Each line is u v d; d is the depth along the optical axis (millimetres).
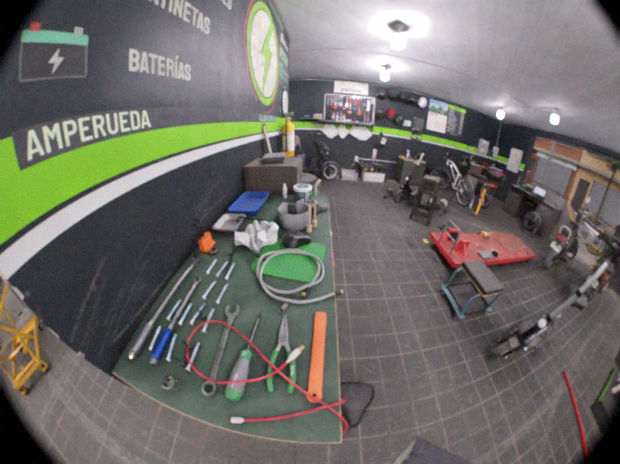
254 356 295
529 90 1129
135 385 171
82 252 172
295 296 438
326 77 3395
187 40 331
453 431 461
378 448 485
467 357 854
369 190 3755
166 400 174
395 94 3417
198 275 468
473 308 1136
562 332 646
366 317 1263
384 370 895
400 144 4183
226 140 755
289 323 370
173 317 319
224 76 613
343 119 3842
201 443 427
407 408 660
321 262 534
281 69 1529
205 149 601
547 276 1328
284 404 220
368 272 1694
